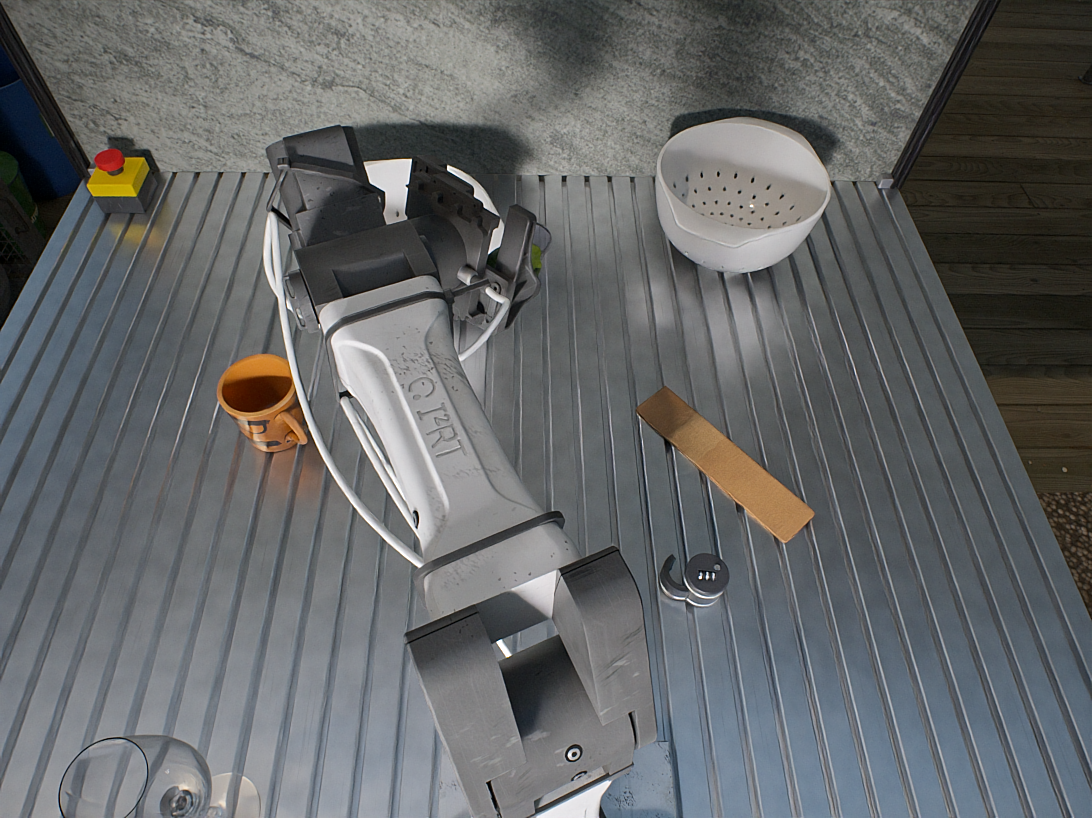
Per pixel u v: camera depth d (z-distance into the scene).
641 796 0.647
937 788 0.671
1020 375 2.043
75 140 1.093
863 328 1.008
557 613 0.311
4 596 0.751
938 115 1.061
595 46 0.990
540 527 0.292
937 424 0.909
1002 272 2.282
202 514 0.812
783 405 0.919
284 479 0.840
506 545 0.287
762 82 1.037
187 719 0.688
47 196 2.348
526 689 0.311
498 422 0.893
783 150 1.037
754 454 0.877
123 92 1.035
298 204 0.438
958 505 0.845
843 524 0.826
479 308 0.558
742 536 0.827
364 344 0.347
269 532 0.802
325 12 0.946
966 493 0.853
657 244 1.083
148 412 0.888
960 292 2.225
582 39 0.982
